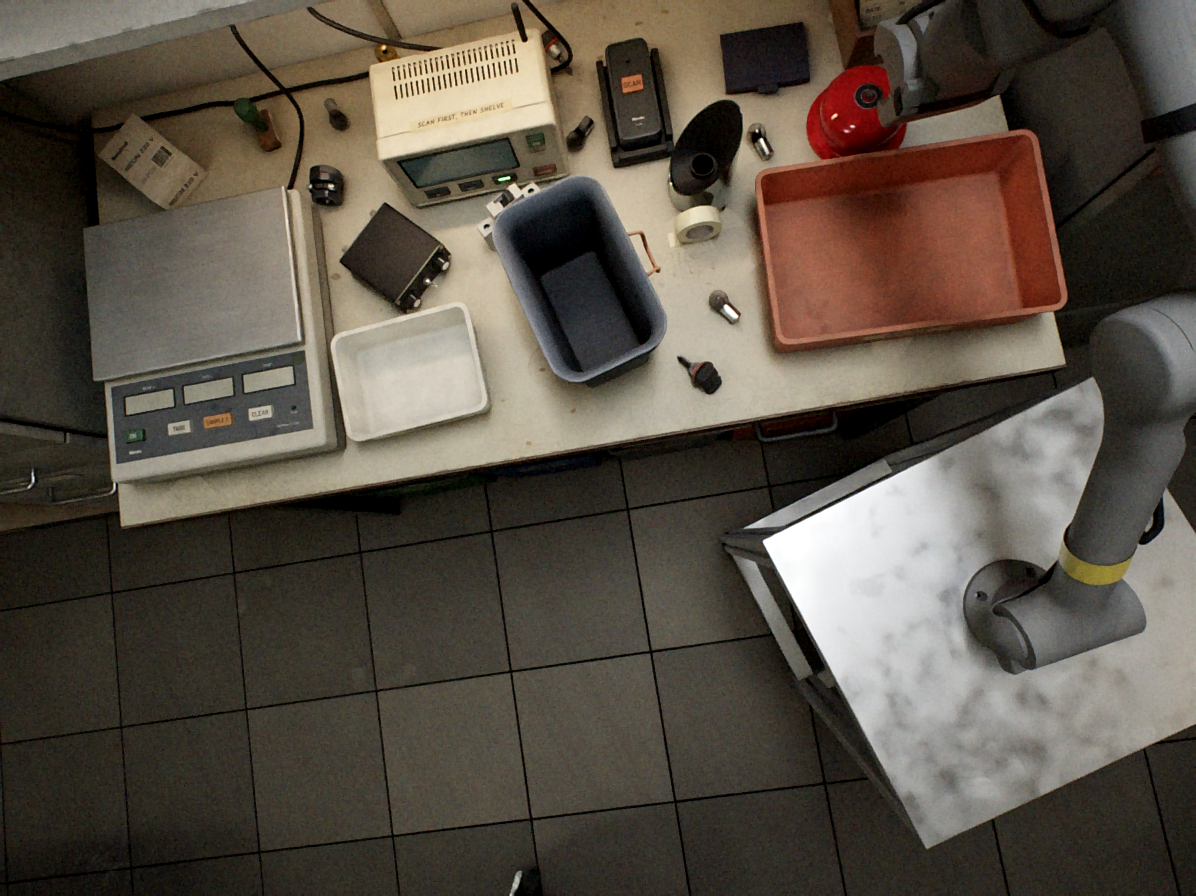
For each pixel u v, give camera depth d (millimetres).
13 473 1025
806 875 1500
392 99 780
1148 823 1438
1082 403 770
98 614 1746
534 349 860
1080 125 742
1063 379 1549
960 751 747
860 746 972
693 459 1621
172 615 1724
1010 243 802
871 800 1501
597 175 874
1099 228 789
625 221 864
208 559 1729
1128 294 1123
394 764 1624
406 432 858
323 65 934
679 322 843
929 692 757
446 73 776
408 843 1601
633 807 1556
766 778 1530
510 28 909
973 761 745
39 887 1688
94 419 933
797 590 783
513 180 858
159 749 1691
